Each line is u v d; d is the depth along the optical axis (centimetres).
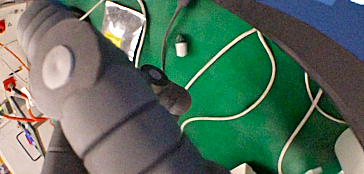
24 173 163.8
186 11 18.4
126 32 21.1
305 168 22.8
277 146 23.2
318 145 19.6
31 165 178.2
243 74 19.9
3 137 166.0
